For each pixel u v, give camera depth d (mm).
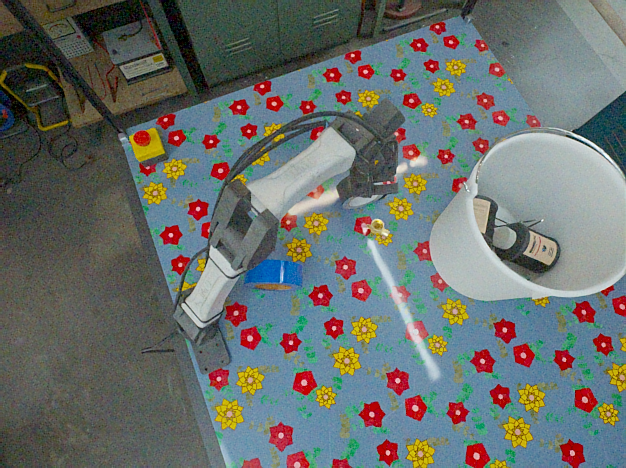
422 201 949
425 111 1025
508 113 1027
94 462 1552
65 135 1976
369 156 628
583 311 877
